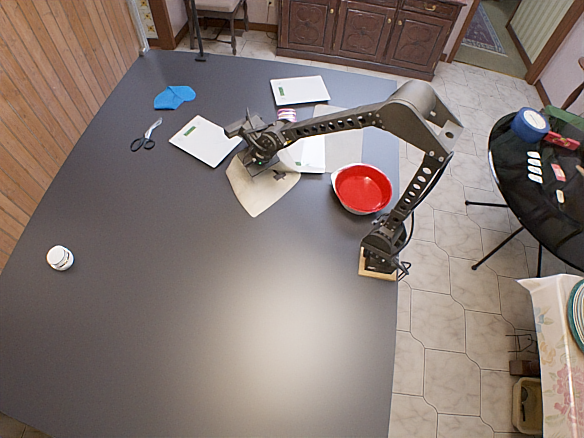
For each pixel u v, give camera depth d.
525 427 1.424
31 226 0.986
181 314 0.870
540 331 1.095
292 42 2.769
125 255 0.950
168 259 0.950
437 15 2.277
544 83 2.792
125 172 1.107
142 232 0.992
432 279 1.864
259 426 0.736
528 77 2.930
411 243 1.981
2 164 0.847
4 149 0.843
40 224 0.991
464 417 1.475
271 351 0.830
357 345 0.843
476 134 2.500
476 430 1.439
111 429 0.710
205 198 1.062
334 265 0.958
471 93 2.776
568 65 2.428
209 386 0.780
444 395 1.535
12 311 0.840
